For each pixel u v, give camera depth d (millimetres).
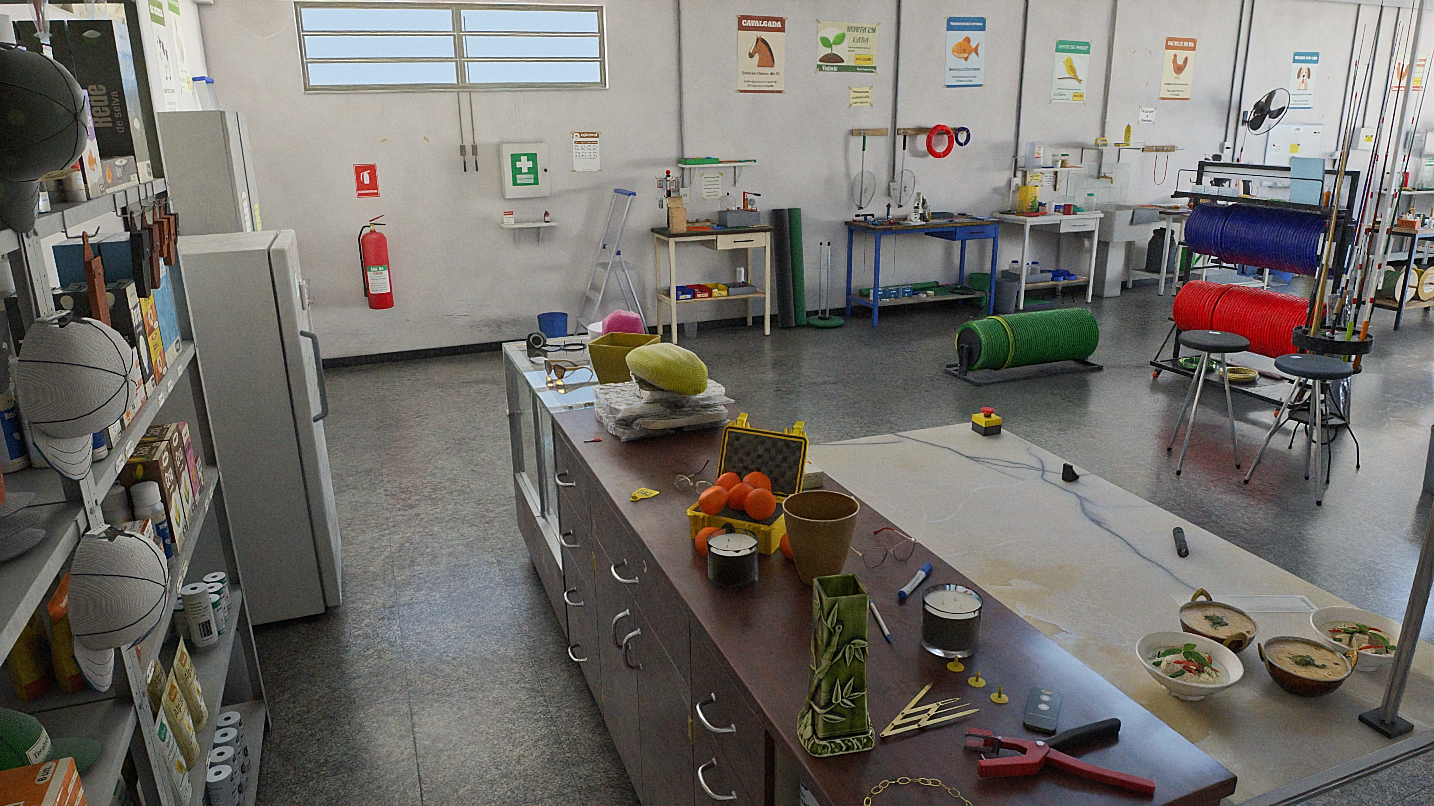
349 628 3353
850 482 2587
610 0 6876
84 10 3341
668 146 7356
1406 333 7515
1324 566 3688
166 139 3389
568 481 2734
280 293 3023
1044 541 2215
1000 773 1253
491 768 2621
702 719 1590
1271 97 9140
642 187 7373
